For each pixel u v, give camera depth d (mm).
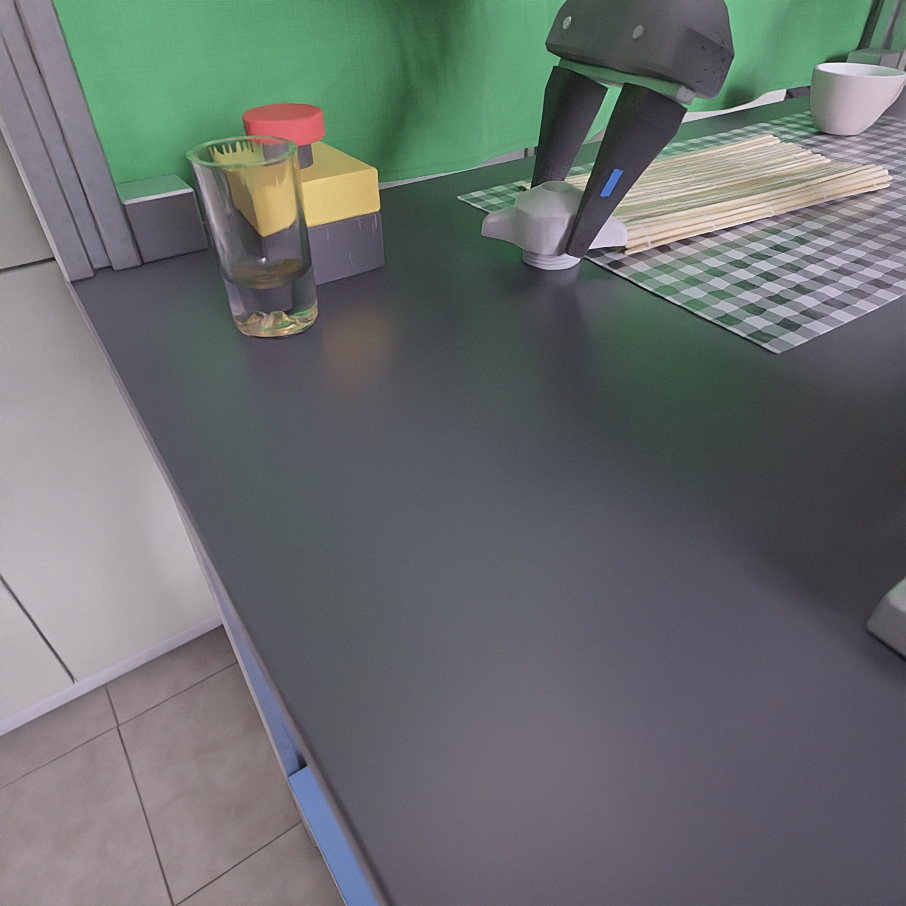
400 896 131
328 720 160
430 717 160
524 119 537
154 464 854
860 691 164
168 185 372
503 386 273
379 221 350
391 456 238
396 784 148
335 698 165
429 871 135
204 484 228
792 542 204
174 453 241
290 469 233
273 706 648
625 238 353
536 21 497
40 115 317
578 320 317
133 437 817
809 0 670
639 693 165
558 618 183
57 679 946
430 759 152
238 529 211
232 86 404
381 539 207
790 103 671
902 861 135
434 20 438
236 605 188
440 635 179
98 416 776
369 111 454
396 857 137
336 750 154
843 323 310
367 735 157
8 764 984
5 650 871
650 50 280
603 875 134
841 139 559
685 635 178
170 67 373
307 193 319
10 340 679
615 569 196
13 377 700
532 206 341
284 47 411
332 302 335
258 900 844
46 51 299
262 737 1012
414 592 190
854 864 135
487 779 149
